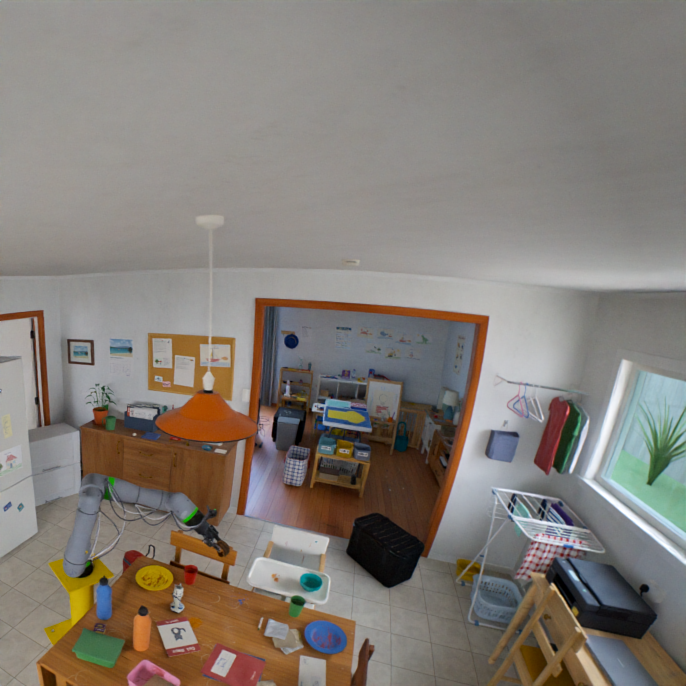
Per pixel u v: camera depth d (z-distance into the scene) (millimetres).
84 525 1804
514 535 2109
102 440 3998
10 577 3004
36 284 4062
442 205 596
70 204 881
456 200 544
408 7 155
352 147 423
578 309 1564
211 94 338
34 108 377
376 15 171
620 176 258
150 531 3569
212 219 1005
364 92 279
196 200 839
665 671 648
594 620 937
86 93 347
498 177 387
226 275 3211
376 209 734
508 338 1939
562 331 1669
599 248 584
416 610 2123
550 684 986
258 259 2251
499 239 765
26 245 1580
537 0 110
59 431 4163
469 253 1075
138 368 4015
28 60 277
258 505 3847
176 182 695
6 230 1185
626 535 1084
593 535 1278
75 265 2823
